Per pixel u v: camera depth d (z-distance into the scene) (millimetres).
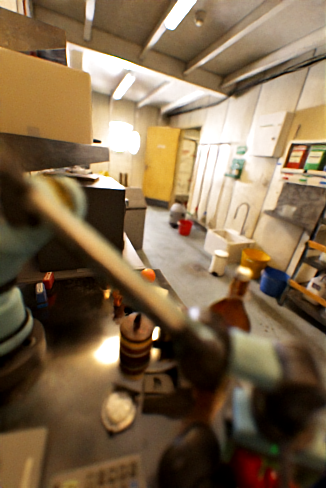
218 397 398
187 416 362
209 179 3507
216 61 2341
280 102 2234
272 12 1365
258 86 2490
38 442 291
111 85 3614
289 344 205
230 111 2958
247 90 2650
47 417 336
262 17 1419
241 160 2789
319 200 1908
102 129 4402
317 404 172
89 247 156
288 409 190
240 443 237
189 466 279
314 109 1920
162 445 320
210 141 3432
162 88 3051
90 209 733
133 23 1870
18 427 319
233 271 2411
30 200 157
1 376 347
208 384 184
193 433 311
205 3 1534
